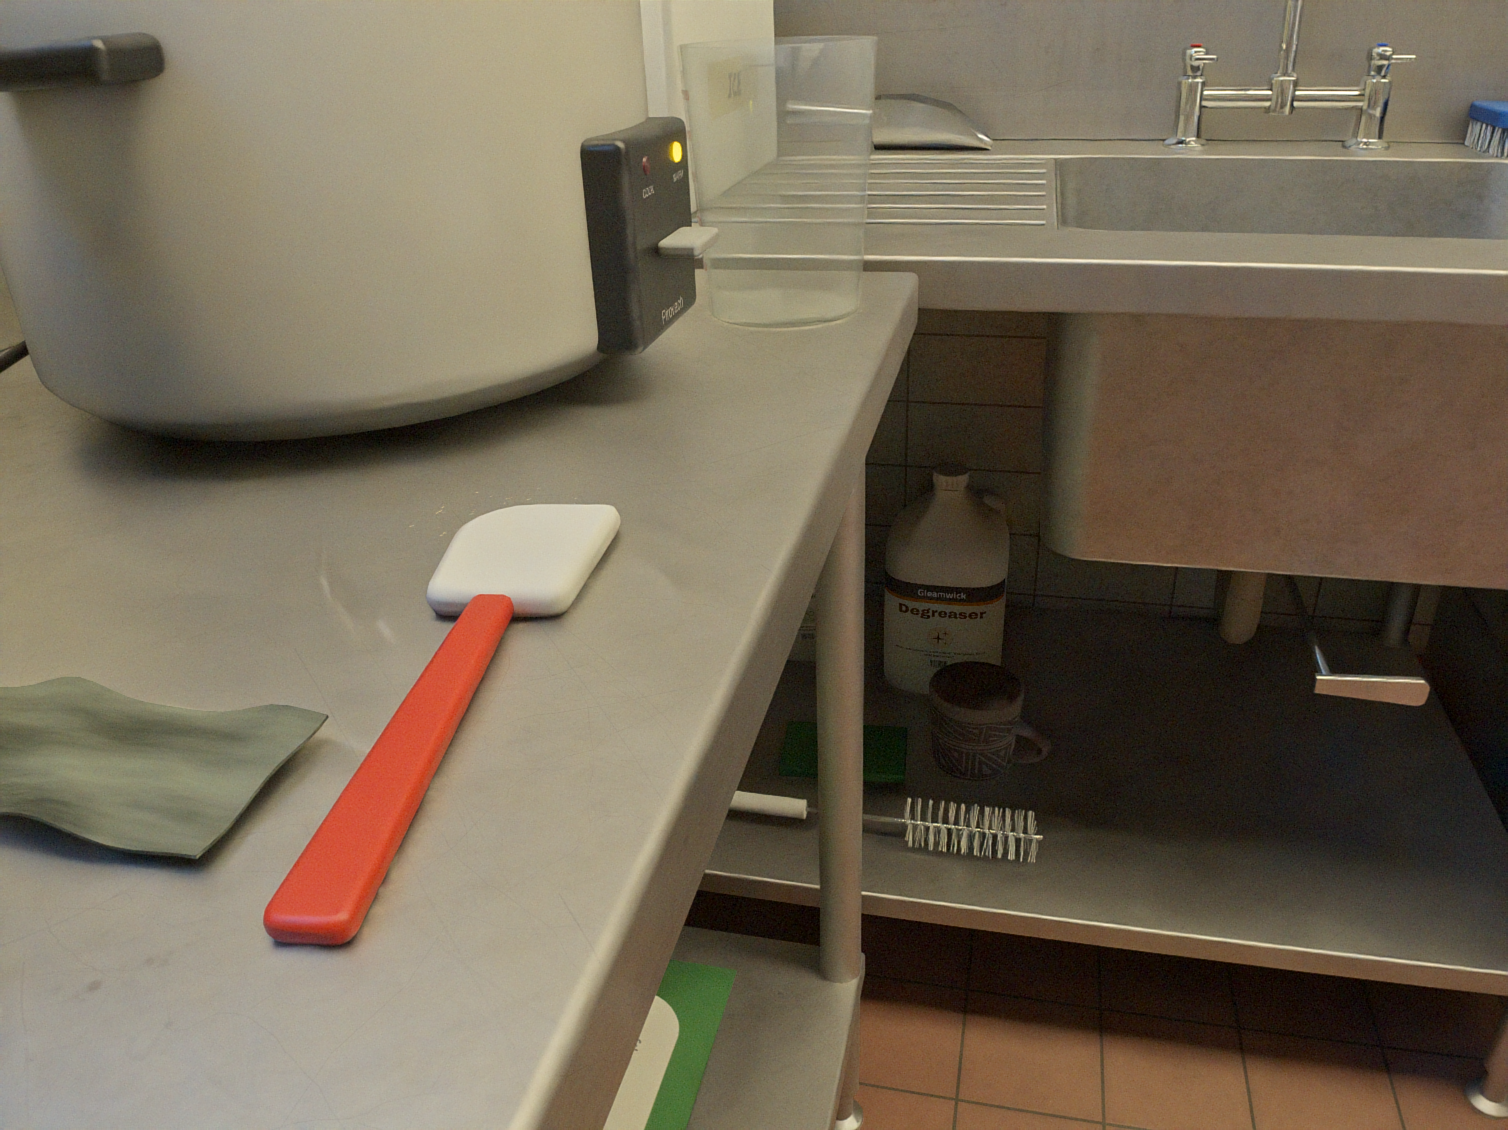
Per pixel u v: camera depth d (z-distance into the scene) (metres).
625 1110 0.791
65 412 0.583
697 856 0.299
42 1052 0.216
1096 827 1.229
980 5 1.331
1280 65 1.229
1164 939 1.090
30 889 0.259
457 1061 0.213
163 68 0.398
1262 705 1.417
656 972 0.269
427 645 0.352
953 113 1.371
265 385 0.461
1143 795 1.273
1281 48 1.222
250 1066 0.213
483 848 0.267
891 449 1.645
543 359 0.509
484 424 0.534
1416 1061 1.162
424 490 0.465
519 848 0.266
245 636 0.362
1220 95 1.254
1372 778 1.277
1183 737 1.365
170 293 0.444
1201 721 1.393
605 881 0.255
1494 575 0.935
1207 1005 1.246
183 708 0.322
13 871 0.264
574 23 0.474
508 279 0.482
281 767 0.298
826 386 0.562
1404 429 0.897
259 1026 0.221
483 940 0.240
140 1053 0.216
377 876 0.252
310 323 0.452
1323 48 1.264
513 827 0.273
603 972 0.234
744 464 0.475
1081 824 1.234
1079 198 1.278
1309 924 1.086
